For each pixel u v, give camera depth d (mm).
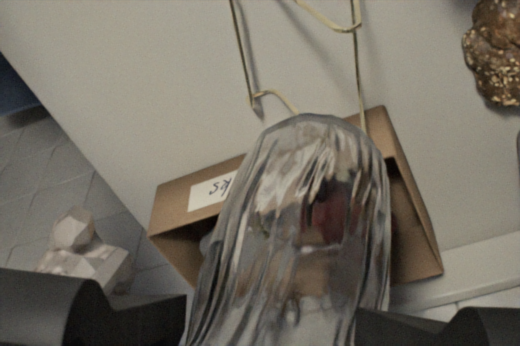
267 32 476
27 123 1500
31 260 1047
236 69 500
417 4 456
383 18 465
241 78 507
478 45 459
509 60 447
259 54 490
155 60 496
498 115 526
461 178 580
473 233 634
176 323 149
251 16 467
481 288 603
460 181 582
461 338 92
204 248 594
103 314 98
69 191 1162
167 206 559
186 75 505
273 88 513
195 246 626
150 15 467
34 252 1062
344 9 461
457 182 583
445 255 647
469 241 643
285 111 529
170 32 478
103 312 98
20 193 1246
